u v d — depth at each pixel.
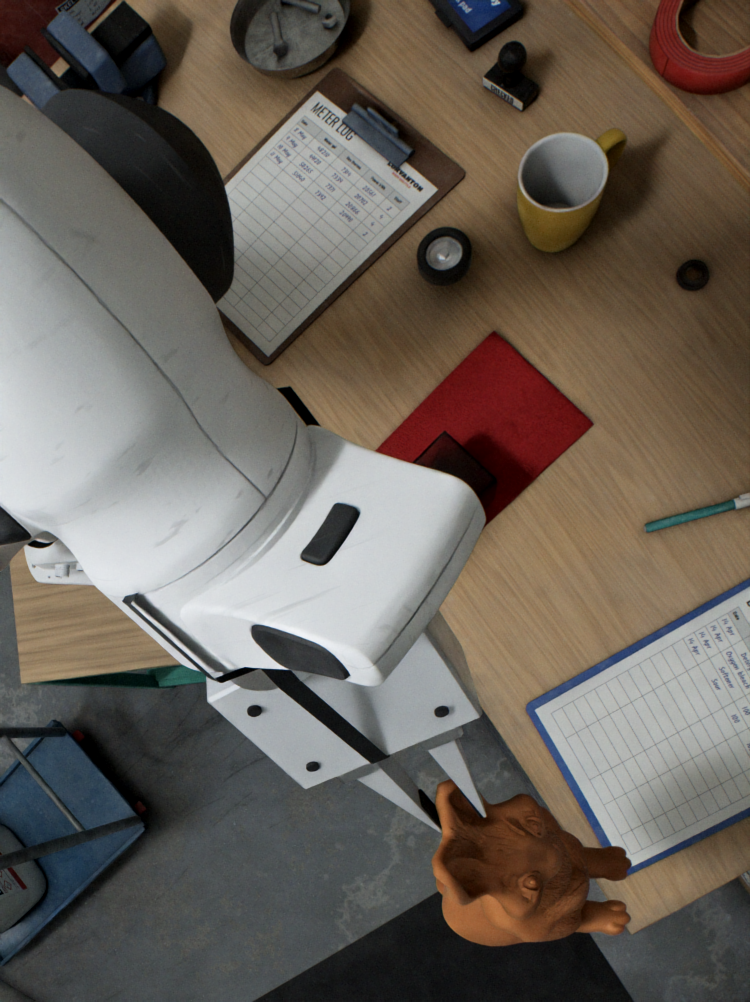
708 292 0.702
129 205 0.175
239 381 0.210
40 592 1.256
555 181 0.708
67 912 2.161
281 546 0.225
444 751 0.353
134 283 0.175
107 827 1.708
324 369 0.867
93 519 0.218
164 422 0.194
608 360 0.753
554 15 0.699
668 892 0.817
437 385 0.824
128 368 0.182
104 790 1.930
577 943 1.667
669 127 0.682
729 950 1.552
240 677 0.287
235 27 0.796
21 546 0.930
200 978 2.039
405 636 0.209
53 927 2.186
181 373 0.190
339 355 0.858
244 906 1.962
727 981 1.562
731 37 0.532
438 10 0.730
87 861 1.980
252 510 0.218
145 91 0.861
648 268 0.720
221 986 2.020
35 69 0.804
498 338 0.788
